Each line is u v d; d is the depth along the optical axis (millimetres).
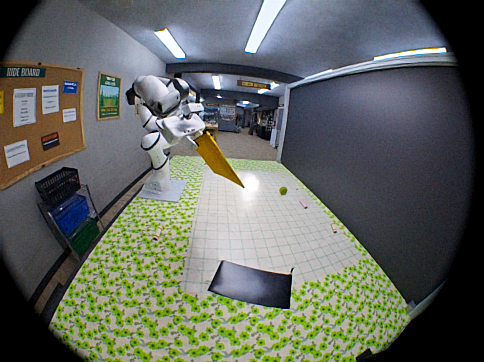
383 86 380
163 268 395
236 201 885
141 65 2047
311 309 248
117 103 1673
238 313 269
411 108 250
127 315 184
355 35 904
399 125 329
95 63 1008
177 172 1216
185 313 251
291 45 1785
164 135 354
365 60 1313
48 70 421
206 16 1252
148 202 760
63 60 549
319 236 584
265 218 738
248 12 1133
